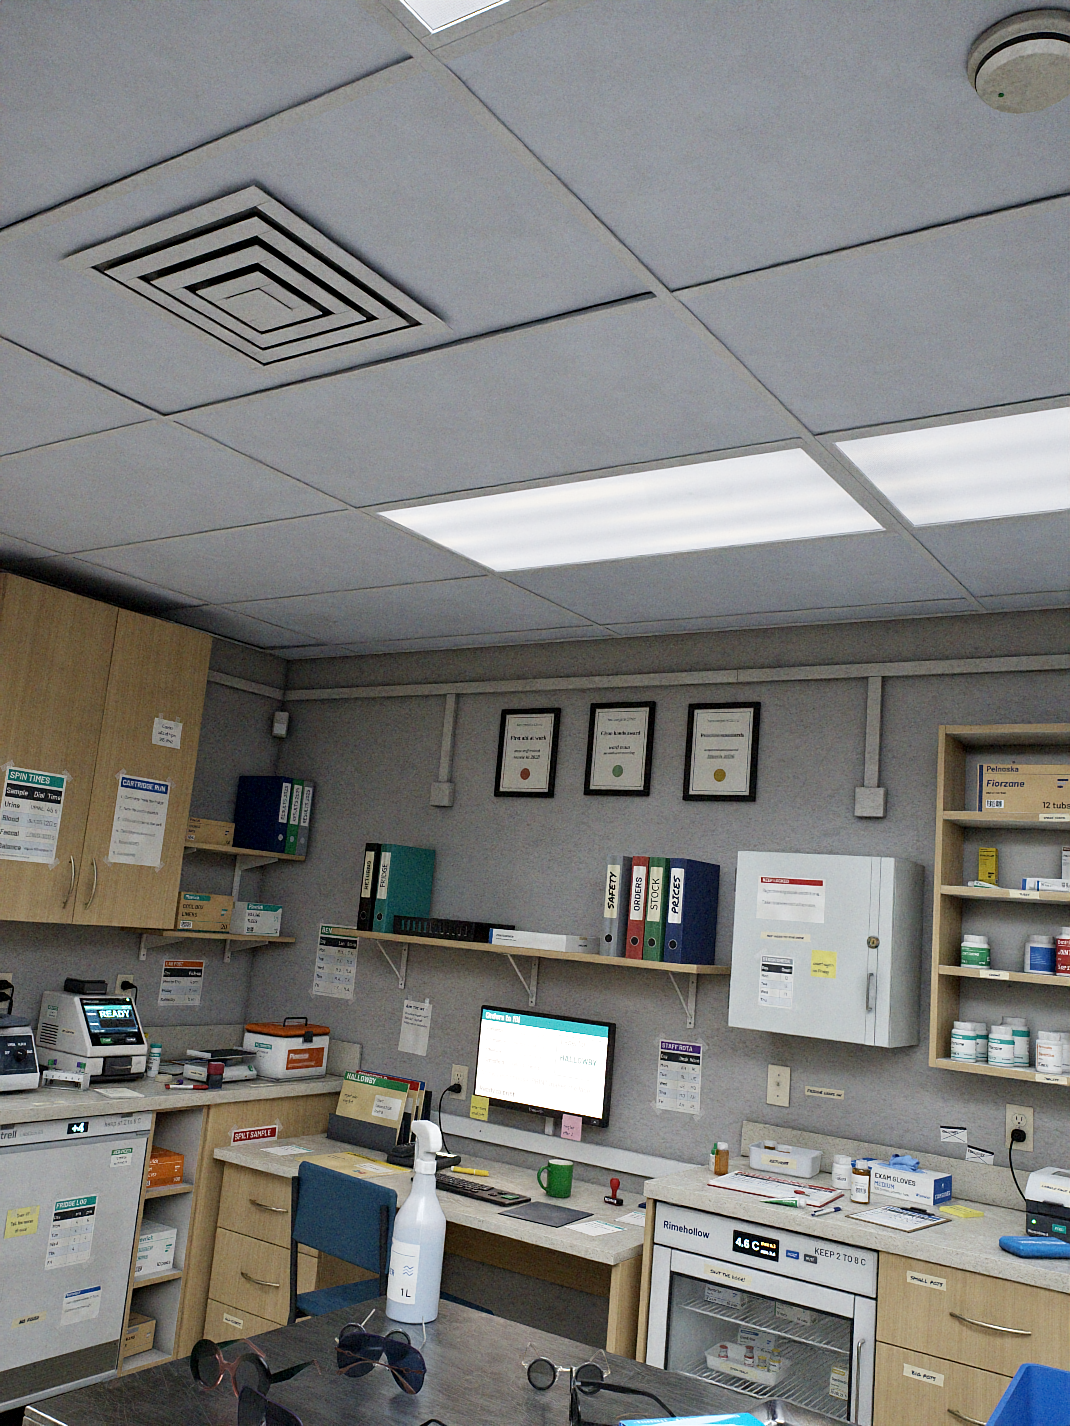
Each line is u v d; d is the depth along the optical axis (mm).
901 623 3670
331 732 4914
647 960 3642
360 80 1486
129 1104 3654
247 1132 4076
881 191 1629
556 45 1405
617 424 2449
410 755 4657
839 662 3757
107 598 4345
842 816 3659
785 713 3825
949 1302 2685
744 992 3435
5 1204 3350
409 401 2426
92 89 1566
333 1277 3710
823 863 3378
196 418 2609
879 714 3629
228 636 4843
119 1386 1602
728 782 3881
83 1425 1478
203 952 4716
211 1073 3987
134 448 2822
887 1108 3424
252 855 4749
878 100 1453
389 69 1461
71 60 1513
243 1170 3892
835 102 1463
